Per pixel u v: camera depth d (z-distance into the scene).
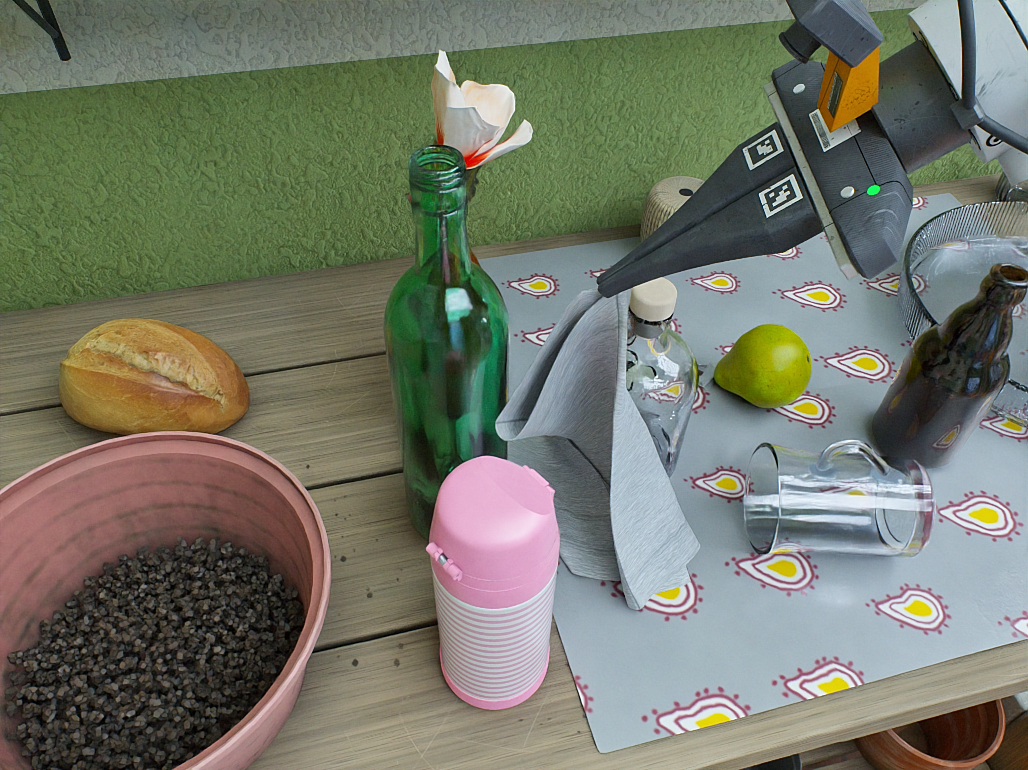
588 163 0.818
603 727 0.512
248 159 0.724
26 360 0.717
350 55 0.680
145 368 0.618
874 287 0.807
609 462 0.592
